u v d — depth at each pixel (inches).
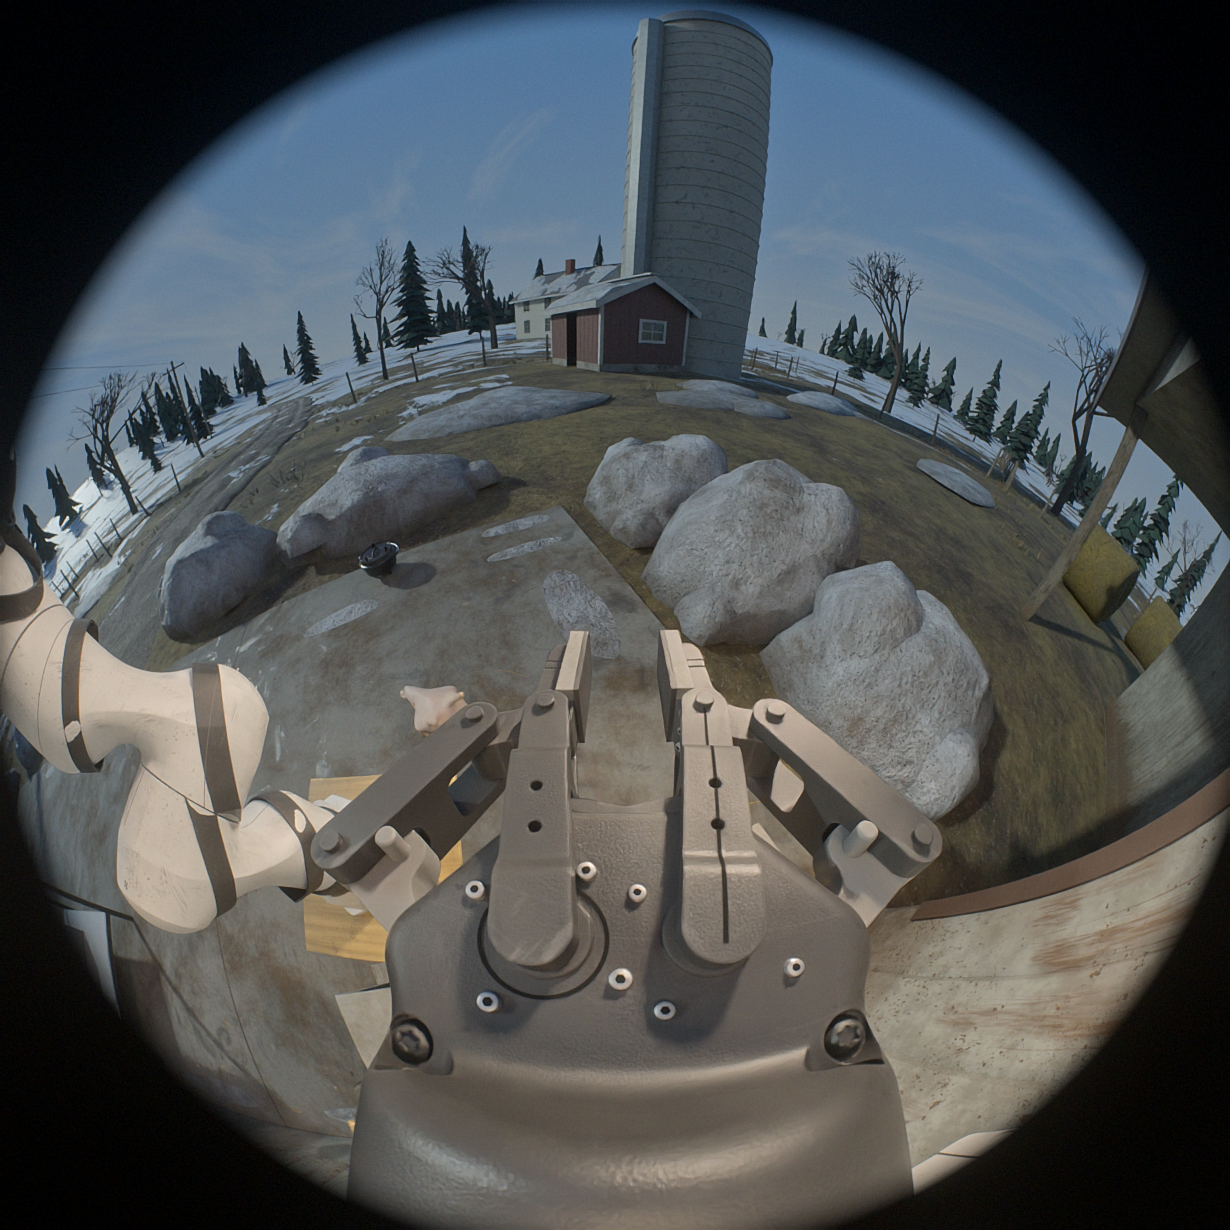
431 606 70.02
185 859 2.93
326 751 44.88
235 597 65.58
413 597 71.80
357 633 63.54
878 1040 10.08
